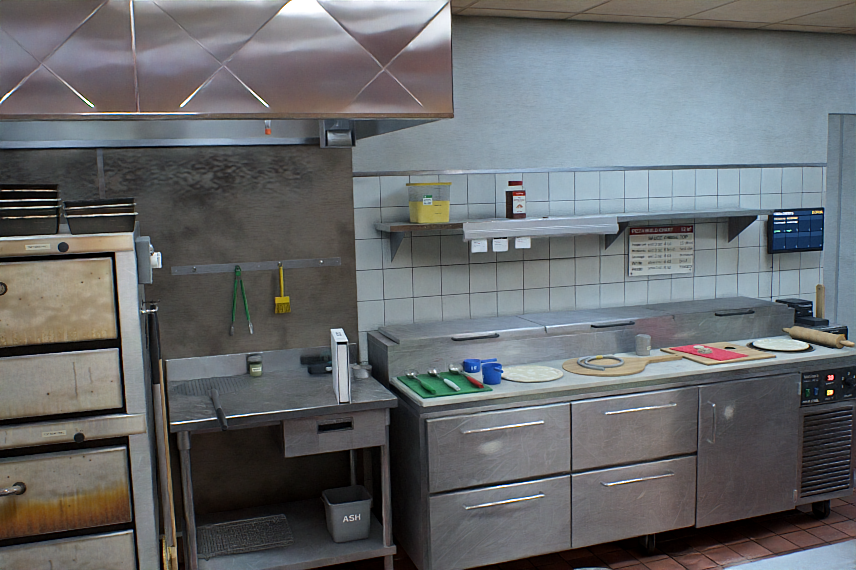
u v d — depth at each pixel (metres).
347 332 4.043
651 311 4.288
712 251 4.691
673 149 4.532
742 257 4.764
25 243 2.450
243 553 3.439
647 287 4.577
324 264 3.967
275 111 2.428
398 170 4.039
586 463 3.546
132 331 2.578
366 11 2.481
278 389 3.561
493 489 3.414
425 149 4.072
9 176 3.481
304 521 3.755
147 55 2.296
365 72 2.503
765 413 3.834
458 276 4.204
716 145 4.621
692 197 4.607
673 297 4.640
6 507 2.510
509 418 3.401
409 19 2.527
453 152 4.120
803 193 4.857
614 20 4.276
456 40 4.060
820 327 4.429
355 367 3.785
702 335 4.249
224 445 3.909
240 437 3.929
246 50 2.382
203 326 3.816
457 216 4.165
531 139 4.250
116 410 2.621
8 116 2.195
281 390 3.542
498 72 4.150
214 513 3.871
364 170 3.984
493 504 3.369
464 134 4.129
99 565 2.619
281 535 3.532
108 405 2.575
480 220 4.011
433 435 3.299
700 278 4.685
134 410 2.606
